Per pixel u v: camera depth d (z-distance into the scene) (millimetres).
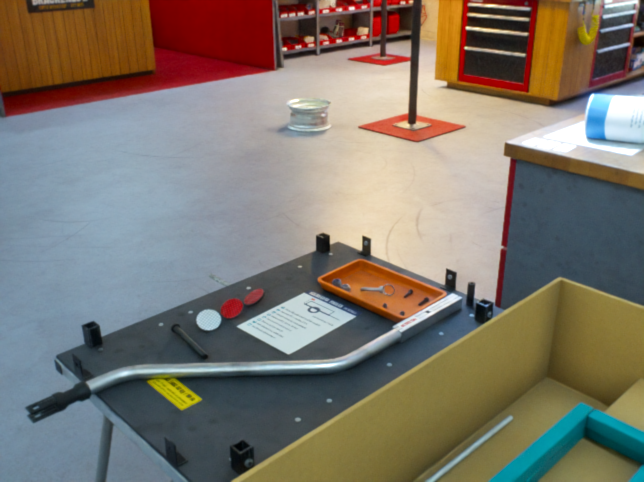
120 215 3616
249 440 1061
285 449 571
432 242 3267
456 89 6394
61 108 5842
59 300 2783
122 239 3332
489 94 6151
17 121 5450
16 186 4046
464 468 753
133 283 2913
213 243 3280
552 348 884
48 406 1108
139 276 2971
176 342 1316
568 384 883
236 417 1111
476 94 6192
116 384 1195
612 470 662
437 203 3733
